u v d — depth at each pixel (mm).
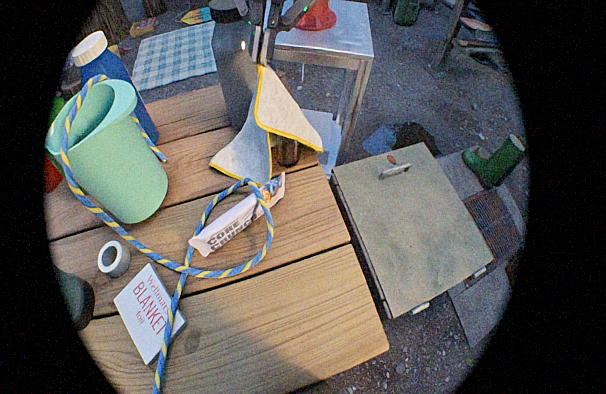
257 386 247
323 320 284
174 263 308
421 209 734
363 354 262
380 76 1912
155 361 256
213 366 257
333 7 868
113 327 273
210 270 317
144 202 322
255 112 288
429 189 773
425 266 638
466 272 622
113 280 306
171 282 308
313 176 398
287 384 248
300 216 359
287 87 526
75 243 333
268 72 292
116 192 278
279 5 246
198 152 428
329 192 381
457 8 1518
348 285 306
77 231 346
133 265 319
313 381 250
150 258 325
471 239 674
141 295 284
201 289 307
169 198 378
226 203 372
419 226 704
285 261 325
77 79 1578
